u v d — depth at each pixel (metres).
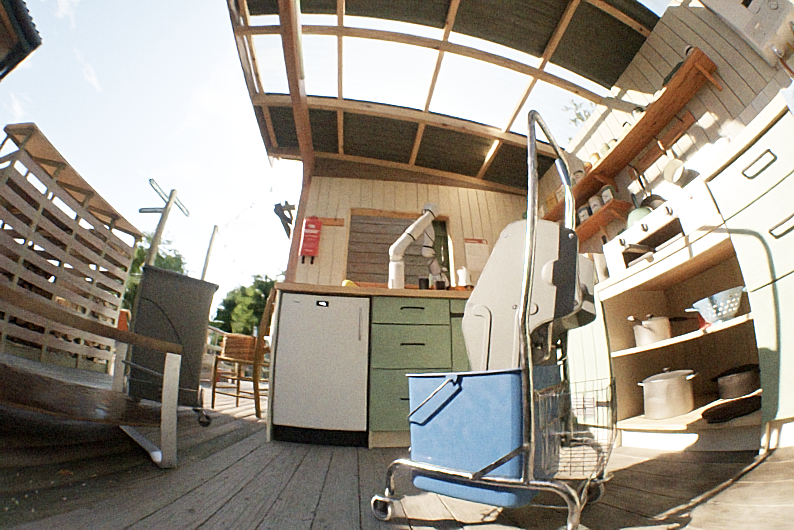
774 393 0.240
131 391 1.063
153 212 2.758
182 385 1.274
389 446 1.368
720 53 0.561
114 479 0.389
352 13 1.474
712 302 0.568
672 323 1.068
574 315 0.622
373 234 3.279
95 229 2.092
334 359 1.474
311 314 1.556
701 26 0.599
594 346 1.080
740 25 0.321
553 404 0.550
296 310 1.553
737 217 0.444
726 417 0.389
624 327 1.042
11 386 0.283
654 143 1.184
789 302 0.253
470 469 0.482
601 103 1.588
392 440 1.384
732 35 0.439
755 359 0.527
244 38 1.598
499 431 0.473
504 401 0.487
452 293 1.679
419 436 0.596
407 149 2.649
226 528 0.390
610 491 0.485
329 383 1.420
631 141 1.246
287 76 1.663
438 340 1.580
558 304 0.499
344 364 1.470
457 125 2.146
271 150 2.668
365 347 1.520
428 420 0.593
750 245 0.400
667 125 1.061
